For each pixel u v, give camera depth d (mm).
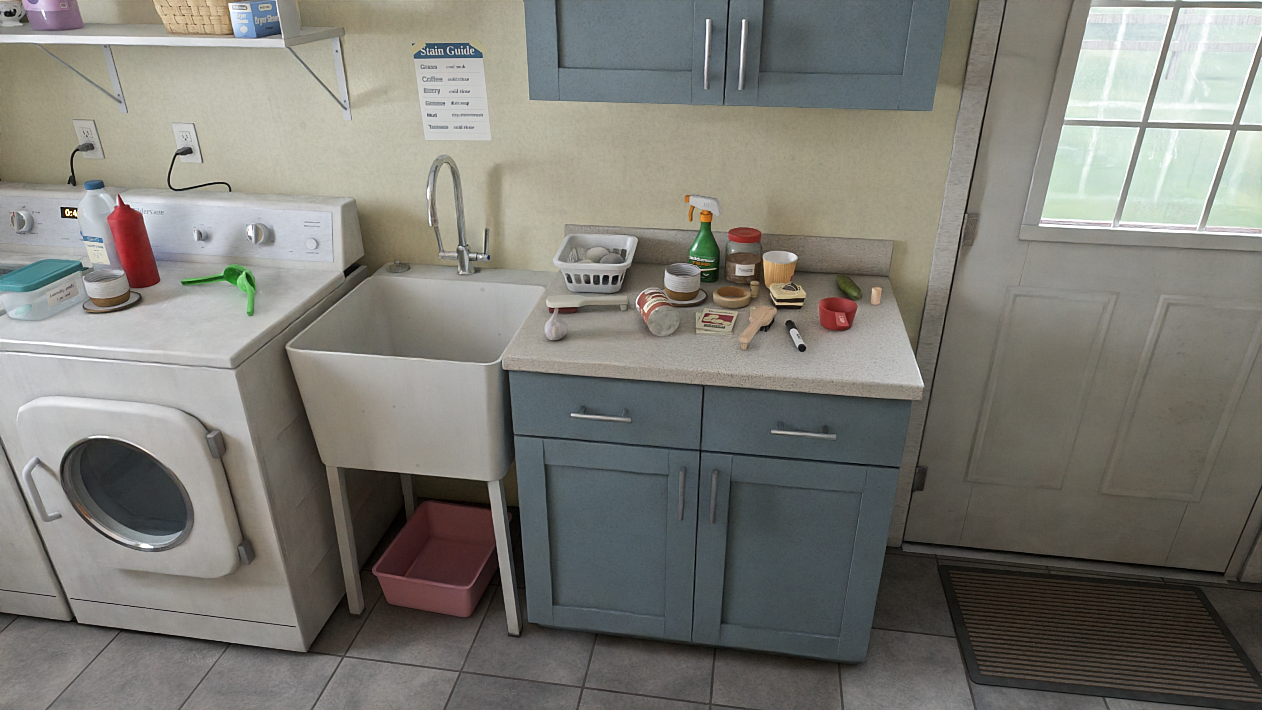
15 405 1949
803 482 1841
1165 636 2263
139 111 2353
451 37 2120
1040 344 2241
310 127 2293
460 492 2805
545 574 2089
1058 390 2293
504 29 2090
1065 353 2241
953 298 2225
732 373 1720
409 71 2177
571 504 1984
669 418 1820
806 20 1684
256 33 1905
